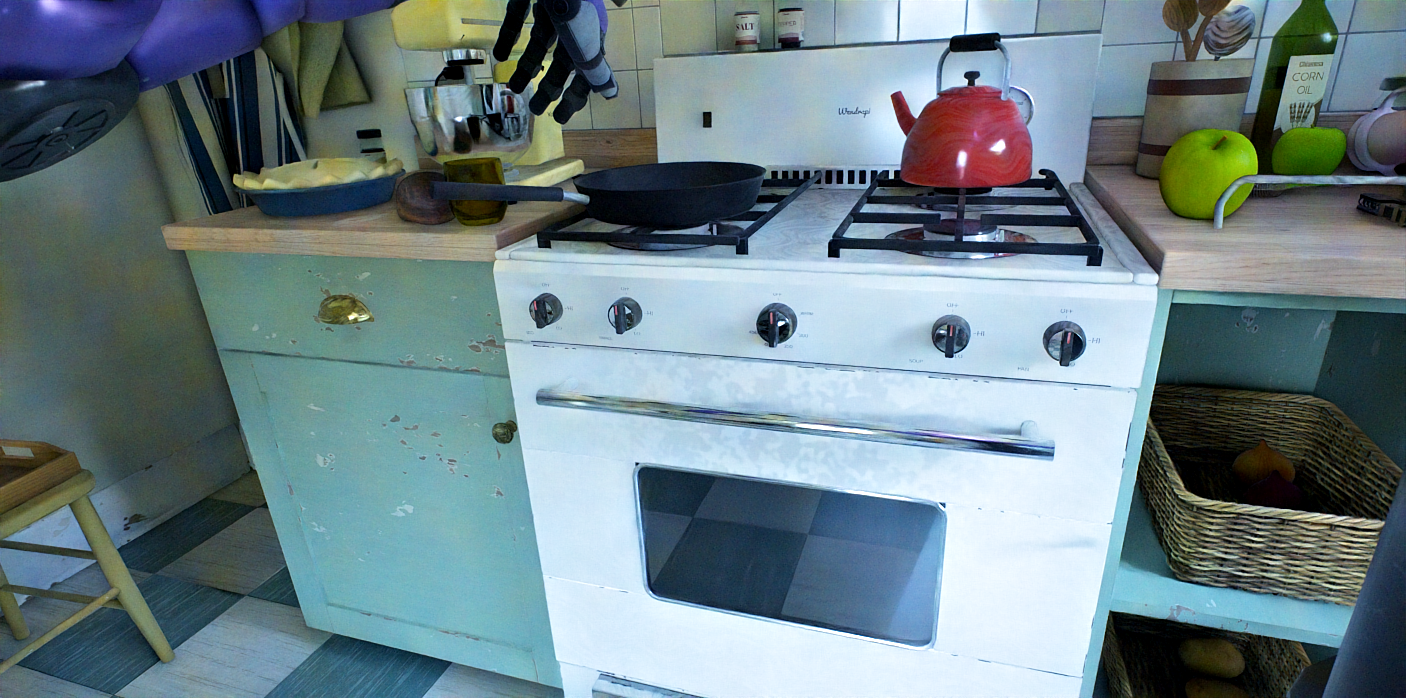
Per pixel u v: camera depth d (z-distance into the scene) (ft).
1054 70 3.822
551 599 3.745
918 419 2.732
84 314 6.034
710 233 3.399
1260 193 3.024
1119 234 2.832
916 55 4.009
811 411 2.864
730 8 4.439
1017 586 2.860
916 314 2.599
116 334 6.276
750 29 4.270
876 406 2.767
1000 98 3.464
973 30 4.072
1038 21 3.957
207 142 5.700
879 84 4.117
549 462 3.401
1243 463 3.521
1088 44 3.737
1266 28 3.657
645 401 2.888
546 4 2.643
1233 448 3.980
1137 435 2.643
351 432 4.017
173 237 3.775
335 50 5.191
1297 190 3.154
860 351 2.719
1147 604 2.917
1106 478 2.586
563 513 3.494
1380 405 3.510
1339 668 1.168
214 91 5.826
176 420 6.824
